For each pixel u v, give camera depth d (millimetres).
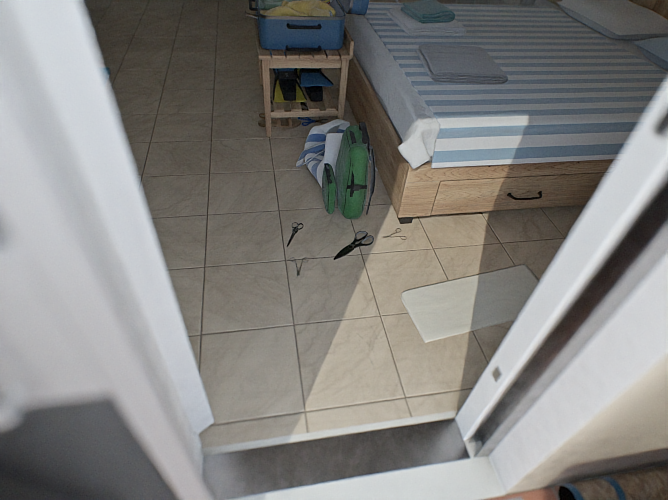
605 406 811
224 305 1610
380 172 2193
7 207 252
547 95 1917
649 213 652
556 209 2174
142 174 2165
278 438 1272
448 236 1972
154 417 465
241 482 1177
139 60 3154
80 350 360
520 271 1828
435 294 1705
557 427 953
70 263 290
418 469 1235
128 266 733
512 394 1078
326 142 2085
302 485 1182
